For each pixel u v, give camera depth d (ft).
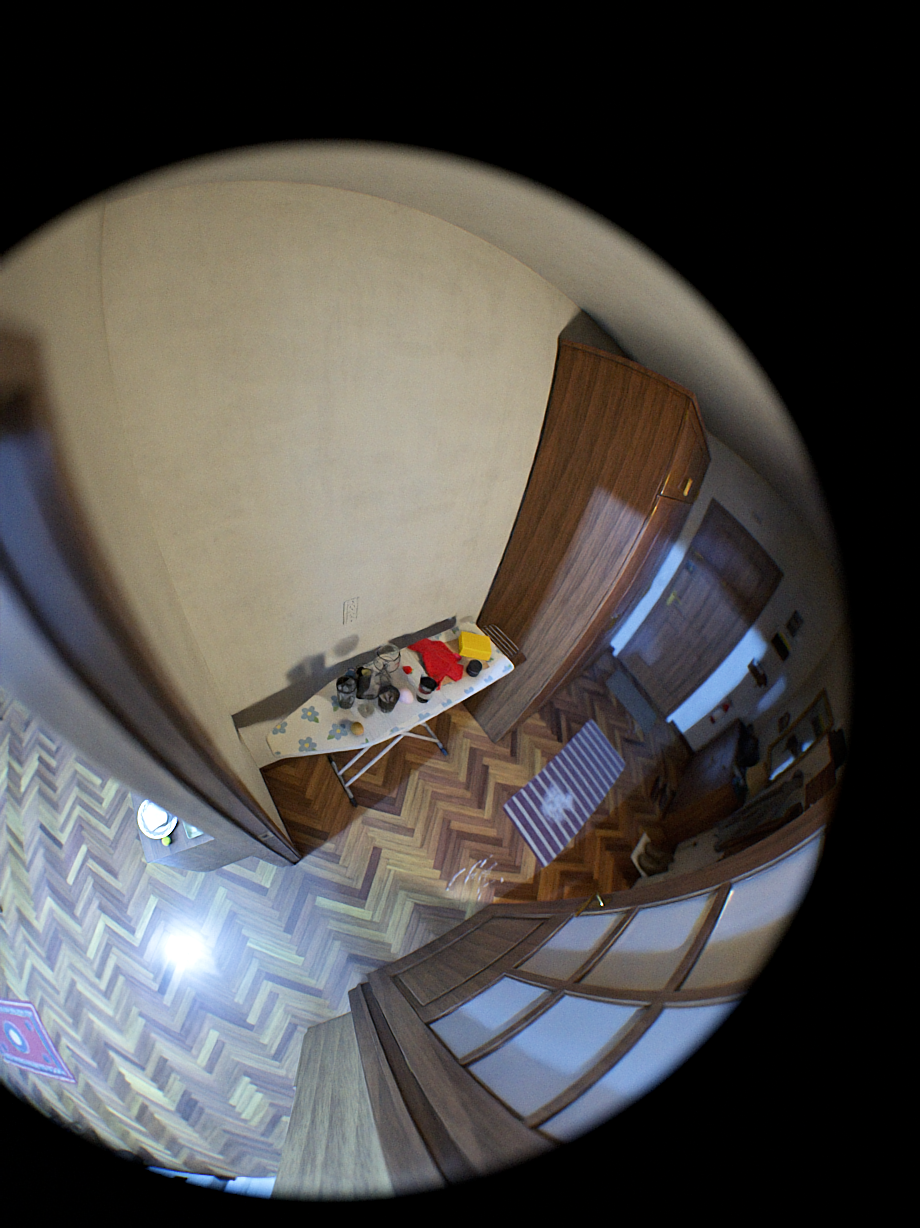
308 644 4.317
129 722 0.944
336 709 4.217
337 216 0.616
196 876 5.151
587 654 5.946
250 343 1.479
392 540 3.623
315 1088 1.427
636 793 5.644
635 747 6.469
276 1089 2.240
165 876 5.076
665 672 6.714
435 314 1.599
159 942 4.187
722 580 3.882
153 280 0.749
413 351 1.901
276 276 1.063
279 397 1.921
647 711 7.127
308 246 0.872
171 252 0.595
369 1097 0.916
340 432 2.365
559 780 6.175
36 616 0.542
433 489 3.280
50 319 0.235
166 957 4.008
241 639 3.681
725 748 3.764
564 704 7.496
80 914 4.183
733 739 3.548
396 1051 1.551
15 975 2.454
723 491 2.771
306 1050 2.473
